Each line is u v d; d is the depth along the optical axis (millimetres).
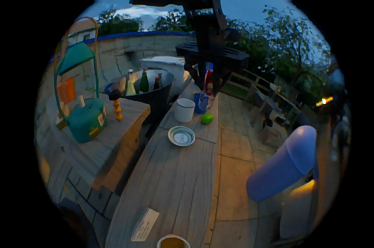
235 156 1491
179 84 932
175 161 326
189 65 198
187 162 333
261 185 884
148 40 1519
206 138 428
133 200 202
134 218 165
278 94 2389
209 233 662
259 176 963
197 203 239
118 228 121
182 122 469
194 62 197
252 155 1567
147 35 1412
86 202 192
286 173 624
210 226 728
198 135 431
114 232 105
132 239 90
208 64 1165
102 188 291
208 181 296
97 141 170
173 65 823
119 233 110
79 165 112
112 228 112
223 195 1023
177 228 175
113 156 177
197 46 157
